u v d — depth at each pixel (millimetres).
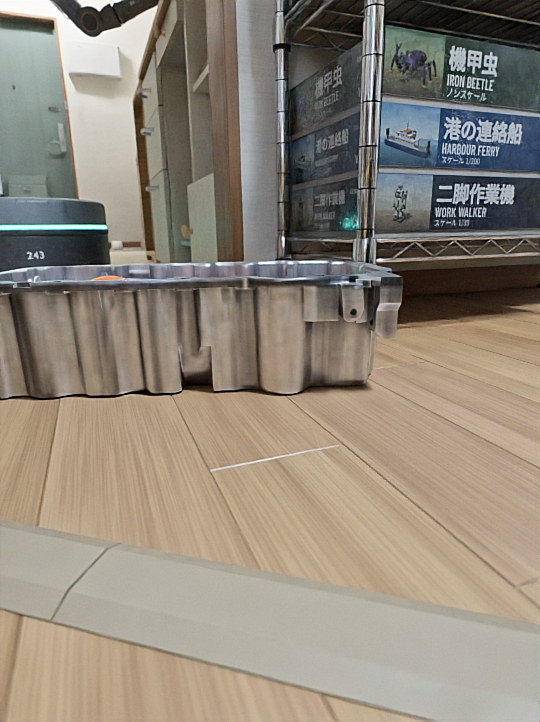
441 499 266
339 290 406
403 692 153
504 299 993
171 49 1486
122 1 1706
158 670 165
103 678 163
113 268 585
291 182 893
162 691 158
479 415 384
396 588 201
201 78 1198
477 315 819
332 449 329
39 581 200
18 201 1352
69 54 4130
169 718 149
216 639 172
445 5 728
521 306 903
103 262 1606
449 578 206
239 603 187
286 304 409
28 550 220
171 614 182
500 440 339
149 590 194
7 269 1388
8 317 417
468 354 569
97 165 4520
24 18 4063
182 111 1712
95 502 269
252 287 409
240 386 447
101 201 4614
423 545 228
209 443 341
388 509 258
